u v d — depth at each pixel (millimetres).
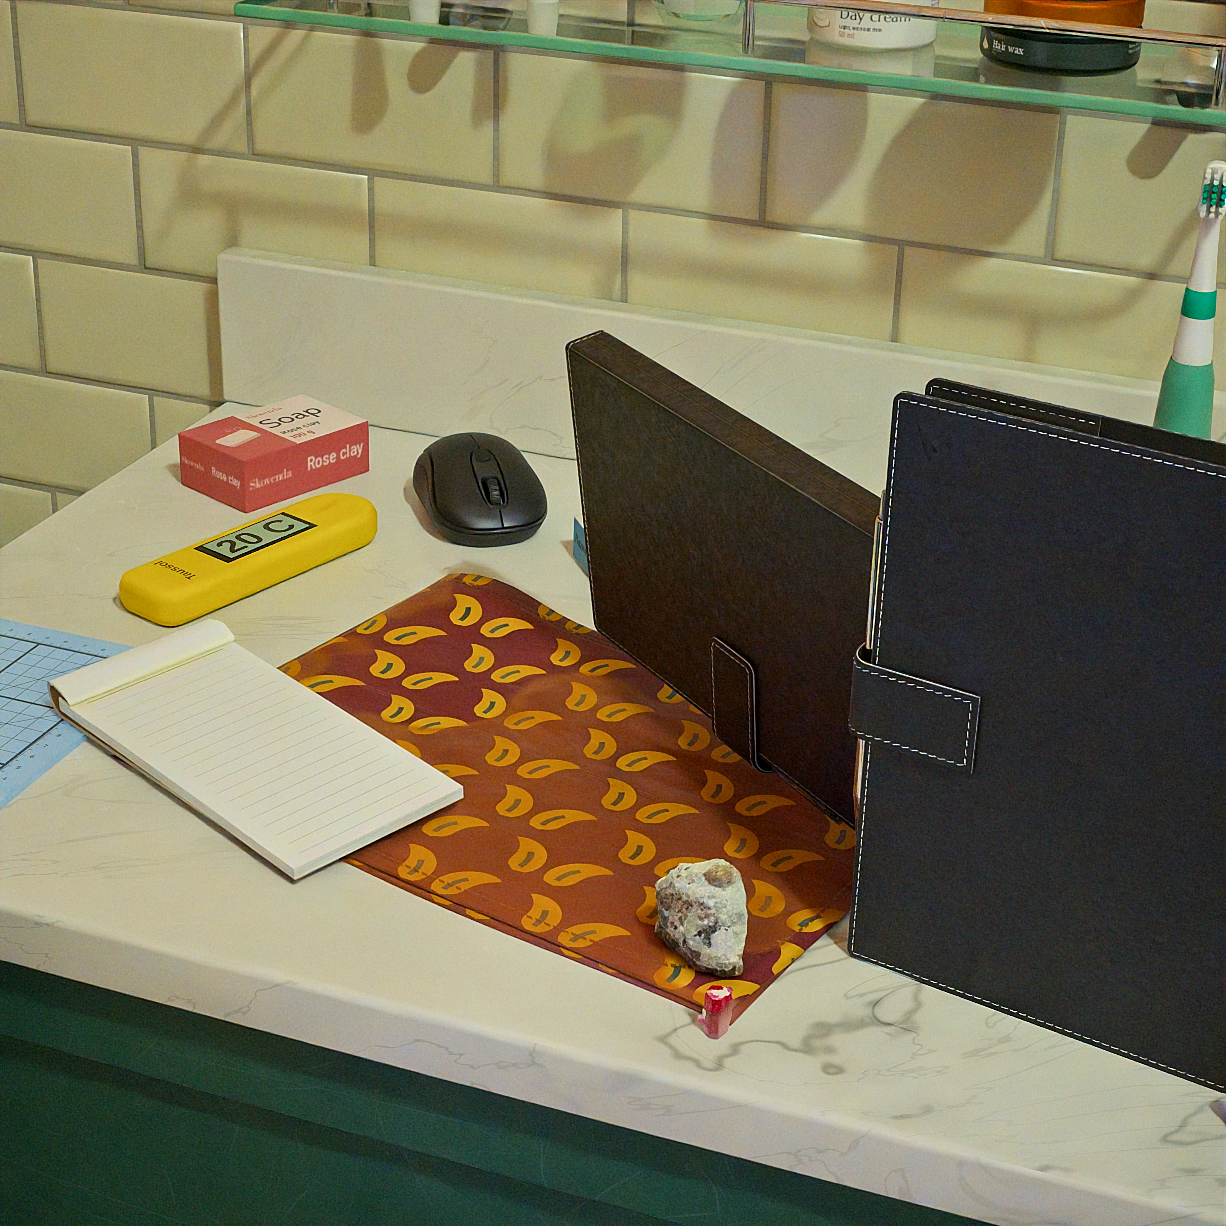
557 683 1029
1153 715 739
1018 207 1146
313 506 1159
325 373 1308
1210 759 733
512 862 893
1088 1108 768
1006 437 732
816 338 1197
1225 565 706
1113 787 757
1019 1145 749
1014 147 1134
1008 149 1136
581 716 1002
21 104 1336
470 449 1183
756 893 878
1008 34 1011
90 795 935
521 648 1058
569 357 951
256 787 921
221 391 1365
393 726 990
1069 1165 741
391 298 1273
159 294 1353
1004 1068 787
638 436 926
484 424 1284
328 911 863
